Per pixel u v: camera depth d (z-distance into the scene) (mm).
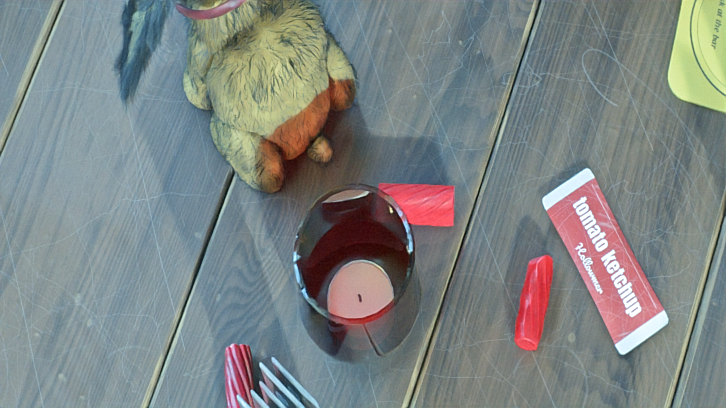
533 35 1131
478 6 1139
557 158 1103
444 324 1074
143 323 1086
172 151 1121
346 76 1085
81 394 1075
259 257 1095
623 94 1113
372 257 1090
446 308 1077
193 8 1048
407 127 1116
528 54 1126
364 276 1064
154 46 1001
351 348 1064
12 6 1162
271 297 1086
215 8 1022
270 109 1049
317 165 1098
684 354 1060
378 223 1097
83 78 1142
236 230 1102
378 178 1106
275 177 1074
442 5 1141
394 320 1077
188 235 1103
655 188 1092
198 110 1129
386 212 1084
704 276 1073
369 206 1101
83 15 1157
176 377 1074
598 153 1102
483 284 1080
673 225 1084
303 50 1046
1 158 1128
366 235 1095
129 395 1072
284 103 1051
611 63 1121
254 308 1085
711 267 1076
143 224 1107
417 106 1120
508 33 1132
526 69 1123
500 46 1129
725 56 1115
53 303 1094
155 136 1126
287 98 1052
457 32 1135
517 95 1118
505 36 1131
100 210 1112
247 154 1069
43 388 1077
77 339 1086
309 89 1066
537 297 1060
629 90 1114
